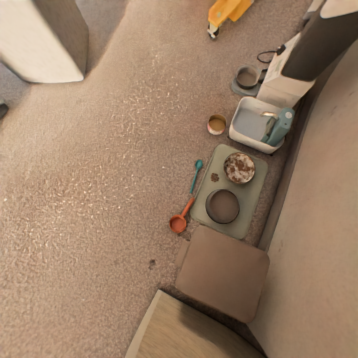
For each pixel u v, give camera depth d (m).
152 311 0.486
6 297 0.772
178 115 0.938
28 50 0.896
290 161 0.783
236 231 0.775
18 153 0.943
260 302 0.568
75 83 1.039
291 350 0.426
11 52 0.922
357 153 0.468
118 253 0.785
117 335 0.704
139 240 0.793
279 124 0.723
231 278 0.493
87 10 1.165
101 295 0.745
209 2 1.125
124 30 1.121
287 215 0.641
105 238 0.804
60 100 1.015
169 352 0.361
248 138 0.801
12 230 0.839
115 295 0.742
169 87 0.986
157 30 1.104
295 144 0.801
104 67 1.055
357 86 0.633
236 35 1.054
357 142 0.487
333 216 0.432
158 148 0.899
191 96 0.963
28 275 0.784
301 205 0.575
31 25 0.816
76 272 0.774
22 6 0.781
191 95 0.964
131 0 1.169
